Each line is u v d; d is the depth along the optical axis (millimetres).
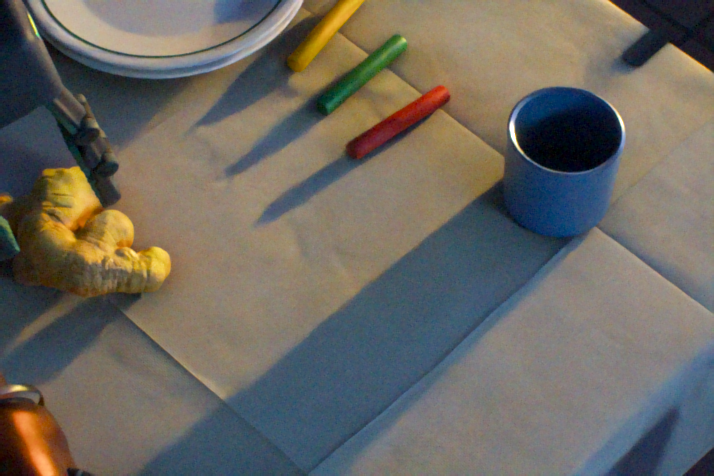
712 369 1127
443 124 1190
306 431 1056
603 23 1244
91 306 1105
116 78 1212
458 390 1073
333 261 1126
